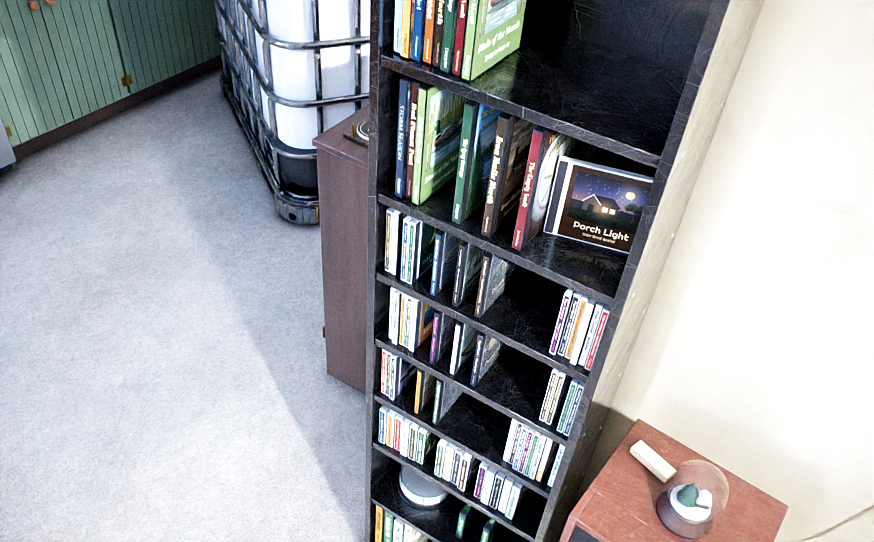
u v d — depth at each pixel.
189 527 1.892
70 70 2.977
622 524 1.105
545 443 1.232
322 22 2.365
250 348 2.366
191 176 3.045
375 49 0.938
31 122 2.925
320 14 2.345
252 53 2.684
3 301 2.431
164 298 2.503
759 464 1.320
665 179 0.817
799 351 1.145
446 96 1.002
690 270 1.172
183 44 3.418
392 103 1.020
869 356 1.085
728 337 1.203
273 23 2.381
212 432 2.115
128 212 2.834
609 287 0.975
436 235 1.089
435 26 0.896
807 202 1.008
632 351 1.335
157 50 3.305
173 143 3.218
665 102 0.909
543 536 1.360
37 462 1.997
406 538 1.708
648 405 1.389
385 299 1.278
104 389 2.197
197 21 3.432
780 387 1.202
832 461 1.228
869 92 0.892
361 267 1.914
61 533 1.853
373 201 1.102
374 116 1.004
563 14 1.025
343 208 1.821
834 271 1.042
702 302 1.193
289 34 2.373
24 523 1.864
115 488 1.958
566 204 1.011
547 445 1.229
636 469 1.181
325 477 2.035
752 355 1.197
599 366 1.035
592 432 1.311
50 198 2.859
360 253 1.883
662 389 1.347
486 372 1.270
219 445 2.084
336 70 2.499
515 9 0.929
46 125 2.988
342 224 1.858
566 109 0.874
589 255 1.022
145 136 3.241
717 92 0.862
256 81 2.757
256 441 2.104
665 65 0.987
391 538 1.752
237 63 3.015
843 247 1.016
